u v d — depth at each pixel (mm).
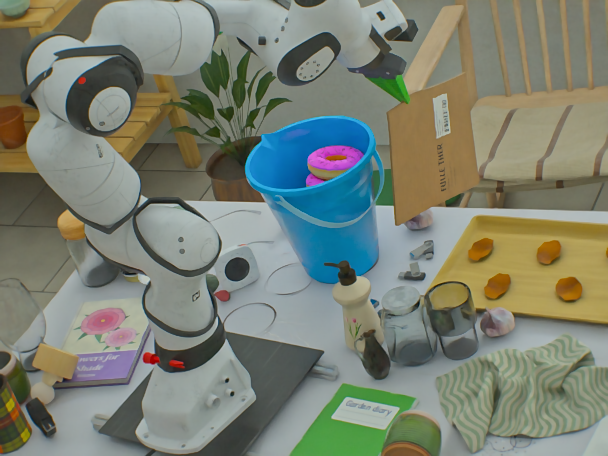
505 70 3936
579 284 2723
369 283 2698
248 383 2696
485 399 2506
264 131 4835
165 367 2618
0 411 2735
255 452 2609
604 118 3680
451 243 2941
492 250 2887
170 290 2519
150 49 2322
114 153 2401
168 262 2459
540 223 2894
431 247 2932
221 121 4880
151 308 2572
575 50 4215
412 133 2804
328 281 2929
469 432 2478
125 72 2274
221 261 2967
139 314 2991
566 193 4233
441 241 2955
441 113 2880
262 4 2563
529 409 2482
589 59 3857
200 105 4236
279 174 2956
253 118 4304
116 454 2698
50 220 4830
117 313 3012
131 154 4544
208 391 2626
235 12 2536
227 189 4365
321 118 2940
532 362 2569
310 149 2968
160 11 2336
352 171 2766
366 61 2594
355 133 2911
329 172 2850
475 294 2795
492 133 3743
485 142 3713
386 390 2650
